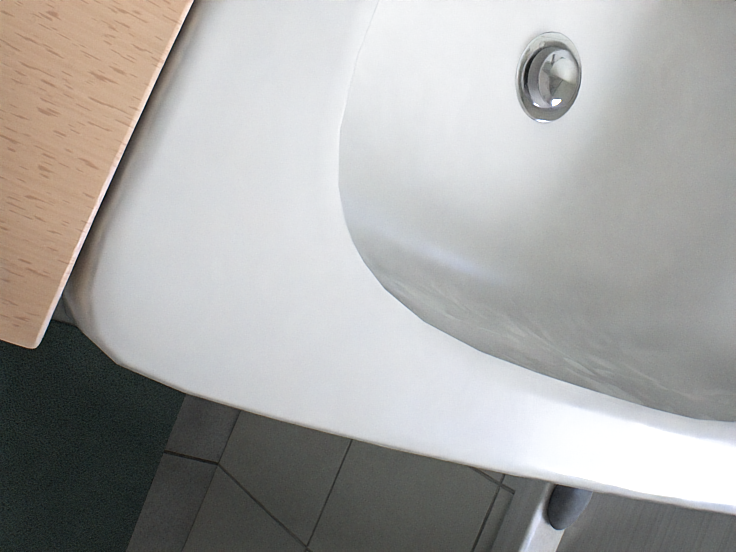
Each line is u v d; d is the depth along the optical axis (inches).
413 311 18.55
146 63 14.19
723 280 29.79
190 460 51.80
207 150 14.87
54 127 13.35
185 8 14.55
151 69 14.24
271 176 15.60
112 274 13.97
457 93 24.92
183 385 14.80
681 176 30.44
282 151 15.70
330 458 47.05
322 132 16.17
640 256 29.48
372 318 16.97
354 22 16.44
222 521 50.35
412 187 24.04
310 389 16.23
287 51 15.66
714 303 29.48
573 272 27.72
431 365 17.86
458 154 25.02
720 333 28.74
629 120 29.02
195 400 51.90
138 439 49.52
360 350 16.84
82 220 13.66
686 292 29.86
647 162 29.57
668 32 29.77
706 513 58.59
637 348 27.96
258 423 52.06
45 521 46.38
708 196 30.78
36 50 13.14
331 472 46.55
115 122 13.92
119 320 14.06
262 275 15.57
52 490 46.64
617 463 21.44
